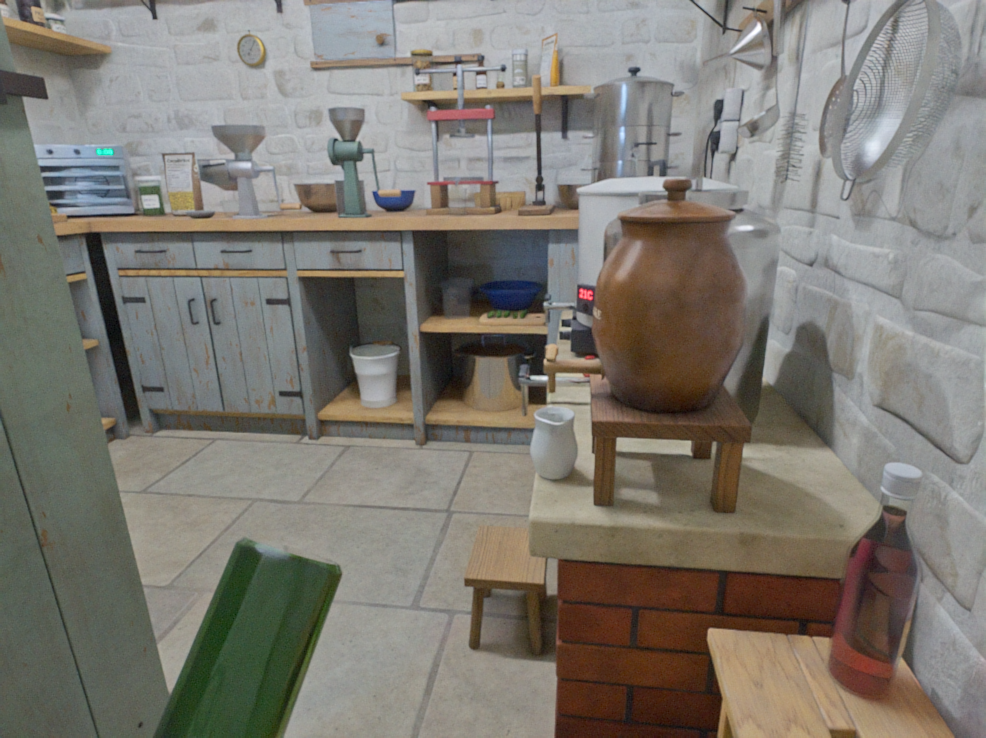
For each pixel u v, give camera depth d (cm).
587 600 81.8
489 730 110.1
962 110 67.2
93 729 74.2
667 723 86.8
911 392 74.9
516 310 237.7
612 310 75.3
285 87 246.7
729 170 171.8
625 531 77.1
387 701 116.6
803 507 79.6
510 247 254.8
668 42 222.9
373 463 215.3
